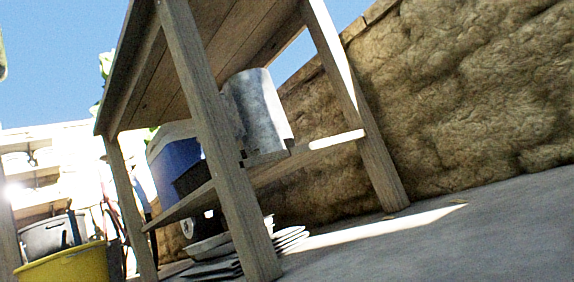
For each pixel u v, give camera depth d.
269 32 1.299
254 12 1.132
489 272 0.355
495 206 0.629
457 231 0.558
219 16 1.081
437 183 0.993
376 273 0.495
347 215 1.324
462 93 0.911
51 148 3.253
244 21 1.162
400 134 1.048
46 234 2.284
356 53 1.116
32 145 3.284
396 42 1.001
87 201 3.507
